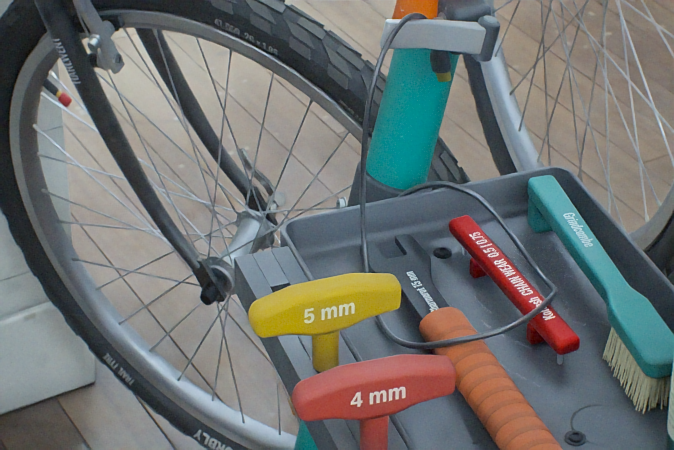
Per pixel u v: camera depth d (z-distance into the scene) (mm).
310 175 2727
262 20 1674
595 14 3174
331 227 1223
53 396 2286
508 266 1170
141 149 2791
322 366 1069
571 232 1184
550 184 1233
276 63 1704
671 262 1791
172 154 2779
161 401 2159
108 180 2716
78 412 2258
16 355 2226
